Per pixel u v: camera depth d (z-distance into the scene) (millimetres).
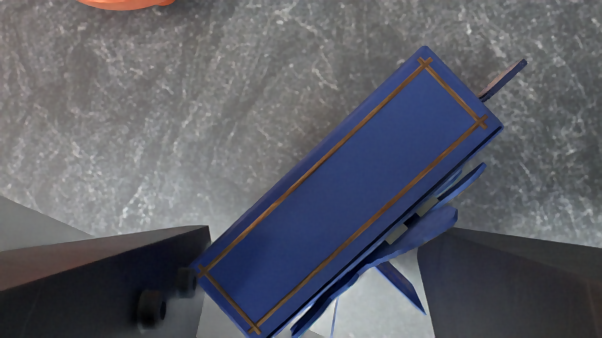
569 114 185
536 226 187
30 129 207
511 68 159
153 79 201
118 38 203
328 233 103
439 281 108
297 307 104
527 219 187
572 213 185
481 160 188
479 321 82
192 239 111
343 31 193
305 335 196
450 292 100
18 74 208
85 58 204
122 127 203
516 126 187
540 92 186
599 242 184
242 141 198
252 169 198
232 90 198
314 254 103
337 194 102
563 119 185
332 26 193
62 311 54
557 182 185
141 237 94
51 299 51
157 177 202
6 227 209
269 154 197
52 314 52
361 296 194
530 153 186
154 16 201
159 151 202
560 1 184
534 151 186
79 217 206
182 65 200
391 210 101
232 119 198
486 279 79
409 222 111
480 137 99
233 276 105
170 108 201
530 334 63
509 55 186
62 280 54
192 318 111
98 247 77
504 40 187
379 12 191
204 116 199
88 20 204
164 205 202
